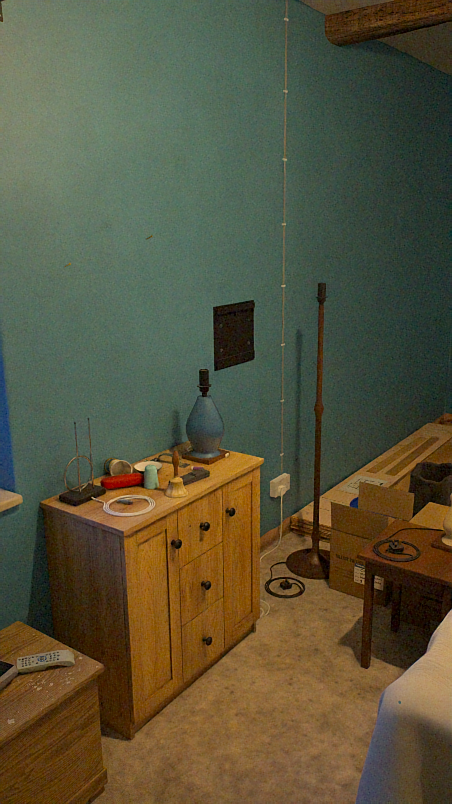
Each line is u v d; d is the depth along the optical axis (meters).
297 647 2.800
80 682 1.910
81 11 2.154
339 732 2.334
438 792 1.167
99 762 2.066
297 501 3.858
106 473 2.552
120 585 2.157
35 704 1.823
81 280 2.314
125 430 2.603
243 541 2.697
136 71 2.380
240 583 2.726
